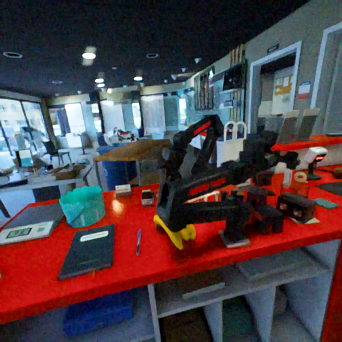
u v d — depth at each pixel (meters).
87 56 3.368
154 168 4.568
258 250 0.587
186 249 0.607
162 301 0.665
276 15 2.475
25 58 3.252
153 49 3.309
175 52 3.586
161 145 2.221
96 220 0.808
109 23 2.270
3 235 0.732
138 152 1.813
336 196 0.853
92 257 0.581
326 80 2.206
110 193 1.107
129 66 4.312
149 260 0.575
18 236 0.724
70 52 3.114
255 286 0.691
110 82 6.086
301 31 2.353
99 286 0.502
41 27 2.256
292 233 0.638
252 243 0.607
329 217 0.708
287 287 0.986
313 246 0.795
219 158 1.116
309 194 0.890
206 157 0.987
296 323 0.929
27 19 2.075
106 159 1.719
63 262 0.598
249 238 0.631
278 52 2.705
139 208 0.900
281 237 0.623
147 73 5.234
